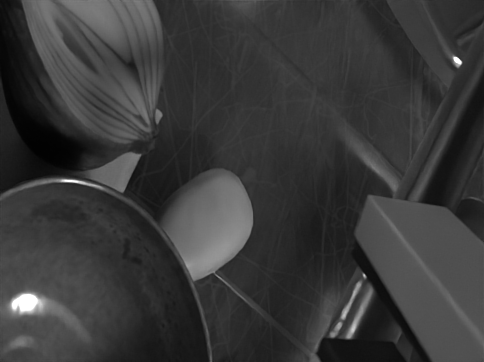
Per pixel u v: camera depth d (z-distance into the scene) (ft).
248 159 1.716
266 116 1.746
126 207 1.345
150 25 1.449
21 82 1.372
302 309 1.722
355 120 1.893
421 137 1.963
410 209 0.367
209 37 1.715
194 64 1.694
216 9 1.730
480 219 1.658
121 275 1.432
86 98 1.397
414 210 0.368
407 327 0.343
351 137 1.825
